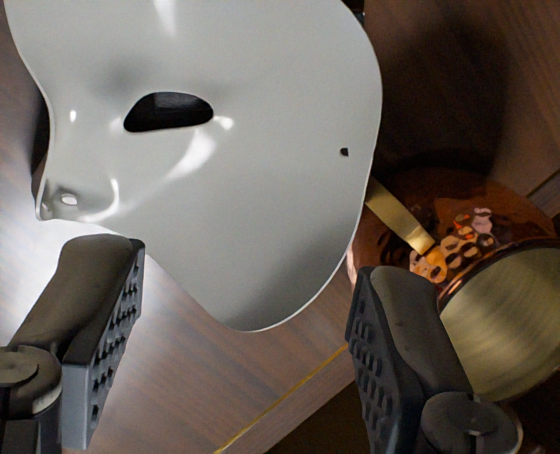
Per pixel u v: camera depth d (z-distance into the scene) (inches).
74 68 10.47
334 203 11.57
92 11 10.29
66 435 3.66
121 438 15.15
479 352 13.60
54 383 3.27
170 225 12.30
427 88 13.48
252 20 10.70
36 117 11.31
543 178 15.59
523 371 12.79
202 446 16.07
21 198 11.87
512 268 14.07
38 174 11.07
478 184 12.20
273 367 15.63
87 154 11.22
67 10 10.03
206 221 12.33
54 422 3.34
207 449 16.17
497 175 15.11
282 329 15.18
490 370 13.10
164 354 14.45
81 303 3.88
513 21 13.40
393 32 12.68
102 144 11.05
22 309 12.88
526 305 13.60
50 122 10.40
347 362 16.32
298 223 11.96
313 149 11.43
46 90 10.17
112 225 12.09
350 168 11.16
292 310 11.79
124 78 10.80
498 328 13.83
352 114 10.80
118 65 10.80
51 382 3.27
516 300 13.85
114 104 10.68
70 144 11.08
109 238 4.57
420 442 3.46
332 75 10.68
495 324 13.93
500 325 13.85
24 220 12.08
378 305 4.36
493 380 12.85
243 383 15.56
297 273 11.94
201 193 12.25
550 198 15.95
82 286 4.04
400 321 4.16
